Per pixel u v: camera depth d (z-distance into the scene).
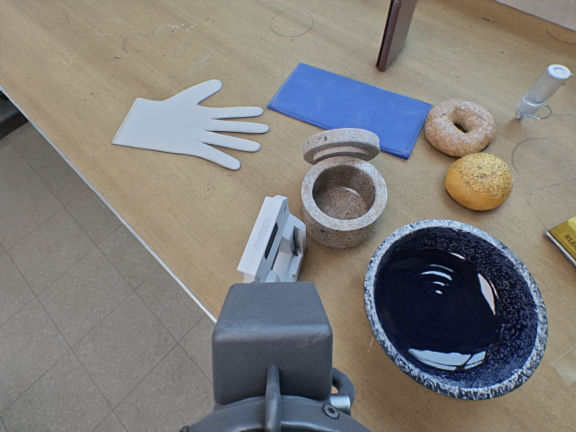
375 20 0.524
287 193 0.387
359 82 0.461
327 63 0.485
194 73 0.494
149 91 0.482
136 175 0.414
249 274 0.214
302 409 0.062
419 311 0.307
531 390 0.282
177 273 0.351
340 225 0.298
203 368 1.121
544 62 0.458
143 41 0.537
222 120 0.447
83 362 1.154
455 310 0.305
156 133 0.439
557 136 0.400
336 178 0.355
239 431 0.057
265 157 0.414
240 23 0.543
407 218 0.363
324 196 0.367
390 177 0.388
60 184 1.517
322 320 0.080
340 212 0.356
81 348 1.177
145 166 0.419
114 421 1.065
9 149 1.637
